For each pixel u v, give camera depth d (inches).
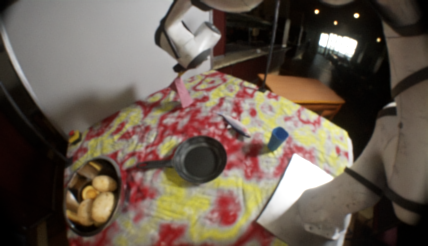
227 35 268.53
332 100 39.83
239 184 14.27
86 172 10.97
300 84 50.51
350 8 45.27
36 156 23.61
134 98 29.72
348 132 59.12
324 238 6.14
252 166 16.21
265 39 134.71
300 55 282.90
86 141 18.74
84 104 19.45
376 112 72.87
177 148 17.25
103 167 12.74
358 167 4.93
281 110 26.12
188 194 13.34
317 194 8.51
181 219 10.81
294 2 114.77
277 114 25.04
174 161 15.59
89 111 21.01
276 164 16.05
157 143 19.69
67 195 6.93
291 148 17.96
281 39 124.83
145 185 13.80
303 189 11.84
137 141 19.85
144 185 13.78
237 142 19.77
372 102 33.07
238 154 17.96
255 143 19.41
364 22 50.78
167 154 18.05
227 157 15.97
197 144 19.23
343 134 18.65
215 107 27.38
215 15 46.96
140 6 18.84
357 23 65.00
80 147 17.26
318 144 17.80
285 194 11.87
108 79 22.12
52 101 12.70
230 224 10.37
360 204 3.54
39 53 7.28
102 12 13.88
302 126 21.77
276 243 7.85
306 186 12.05
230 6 6.27
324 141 18.10
